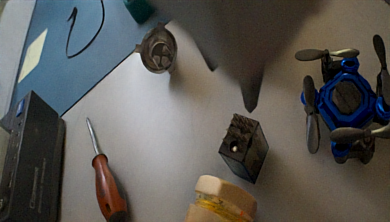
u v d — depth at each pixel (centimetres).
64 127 38.2
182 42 33.5
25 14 78.3
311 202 18.5
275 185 20.5
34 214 26.8
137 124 30.8
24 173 27.6
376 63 20.3
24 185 27.0
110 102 35.2
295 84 23.5
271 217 19.5
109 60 39.5
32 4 82.7
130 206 26.2
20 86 54.5
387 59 19.9
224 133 24.8
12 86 58.0
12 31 68.8
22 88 53.3
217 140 24.9
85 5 54.6
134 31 39.7
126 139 30.6
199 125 26.6
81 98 39.2
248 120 19.4
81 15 53.2
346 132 16.0
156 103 30.9
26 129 30.2
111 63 38.9
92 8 51.9
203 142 25.5
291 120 22.2
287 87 23.7
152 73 33.6
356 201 16.9
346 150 16.3
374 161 17.4
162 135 28.3
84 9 53.9
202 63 30.2
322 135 20.3
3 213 24.3
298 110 22.2
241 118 19.9
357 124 16.6
